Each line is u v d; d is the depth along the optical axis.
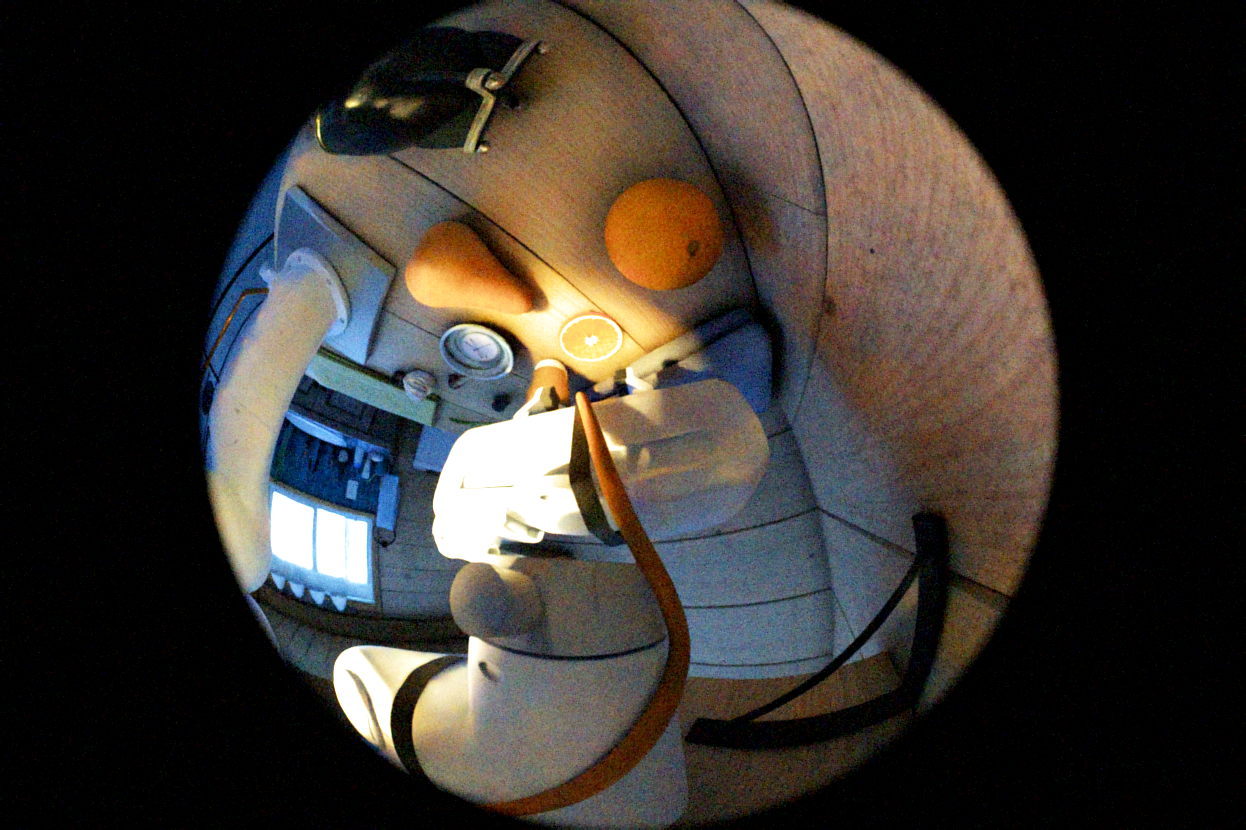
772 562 0.282
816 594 0.203
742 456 0.072
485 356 0.230
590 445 0.081
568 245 0.148
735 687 0.062
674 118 0.062
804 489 0.299
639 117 0.062
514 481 0.095
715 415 0.100
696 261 0.100
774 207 0.077
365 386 0.200
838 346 0.095
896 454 0.058
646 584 0.054
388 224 0.069
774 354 0.272
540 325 0.219
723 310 0.232
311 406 0.297
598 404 0.124
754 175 0.068
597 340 0.247
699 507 0.073
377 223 0.061
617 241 0.101
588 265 0.168
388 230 0.073
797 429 0.296
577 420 0.109
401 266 0.107
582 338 0.241
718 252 0.103
